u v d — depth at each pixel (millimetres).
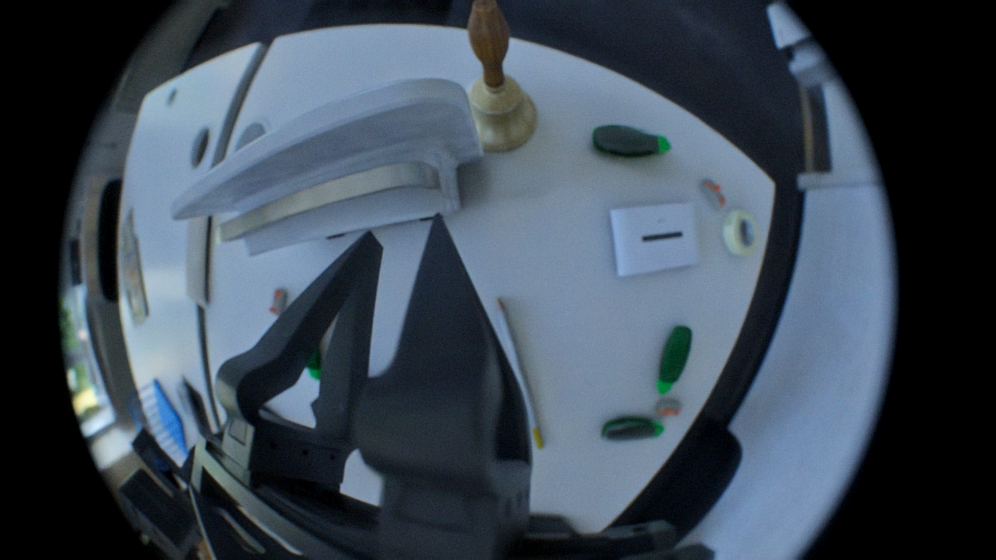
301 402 338
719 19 602
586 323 279
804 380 580
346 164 150
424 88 88
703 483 244
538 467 318
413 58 242
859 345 301
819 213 603
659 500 312
